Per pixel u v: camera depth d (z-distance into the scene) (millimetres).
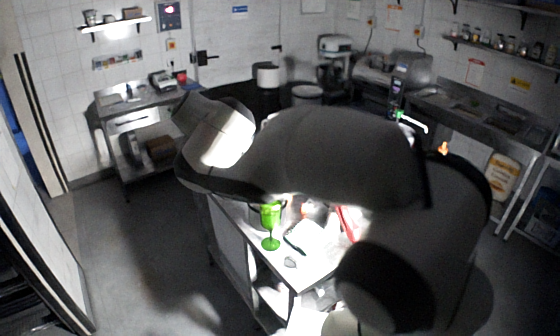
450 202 254
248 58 3262
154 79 2559
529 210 2199
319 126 292
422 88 2787
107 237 2226
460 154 2981
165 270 1996
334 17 3825
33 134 2261
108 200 2633
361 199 264
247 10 2971
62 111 2366
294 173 313
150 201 2650
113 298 1745
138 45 2561
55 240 1517
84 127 2571
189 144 508
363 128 264
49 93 2220
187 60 2939
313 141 289
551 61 1820
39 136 2307
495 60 2331
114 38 2389
